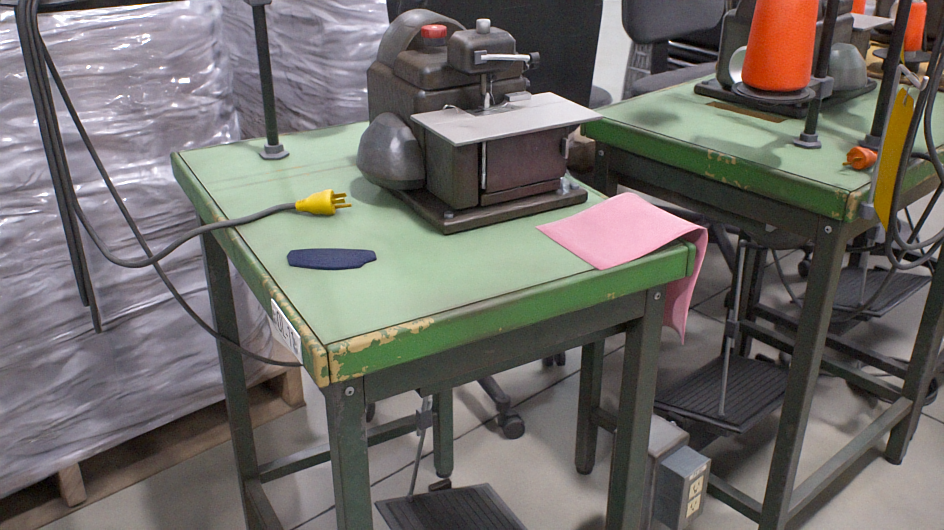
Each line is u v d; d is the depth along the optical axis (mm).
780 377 1845
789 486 1380
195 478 1751
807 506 1678
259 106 3079
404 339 825
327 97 2639
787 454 1346
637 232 993
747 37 1424
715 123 1379
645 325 1023
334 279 909
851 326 2259
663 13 2384
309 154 1252
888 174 1030
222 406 1940
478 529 1478
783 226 1229
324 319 836
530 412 1946
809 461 1796
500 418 1848
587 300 929
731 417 1716
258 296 942
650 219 1011
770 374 1864
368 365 816
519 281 905
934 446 1839
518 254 961
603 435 1873
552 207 1063
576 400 1986
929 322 1635
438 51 1073
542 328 941
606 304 977
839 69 1393
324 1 2484
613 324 996
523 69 1096
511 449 1831
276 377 1954
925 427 1897
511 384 2043
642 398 1076
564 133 1036
